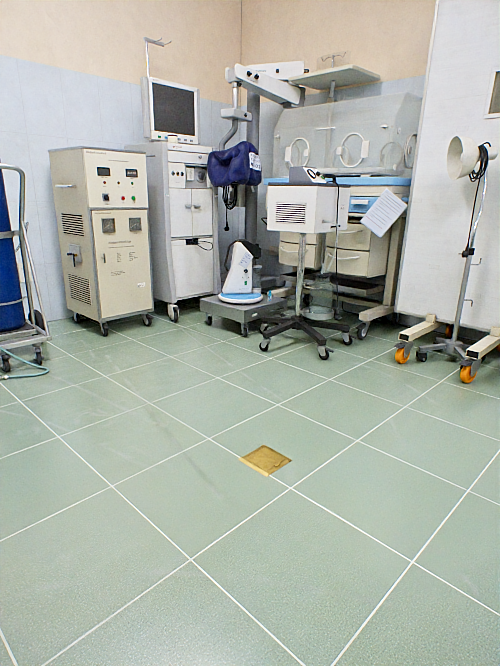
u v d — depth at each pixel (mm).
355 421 1774
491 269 2276
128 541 1145
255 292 2956
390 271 2850
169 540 1152
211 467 1458
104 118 2971
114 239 2607
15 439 1599
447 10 2168
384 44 2821
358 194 2579
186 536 1165
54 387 2023
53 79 2694
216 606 971
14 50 2518
